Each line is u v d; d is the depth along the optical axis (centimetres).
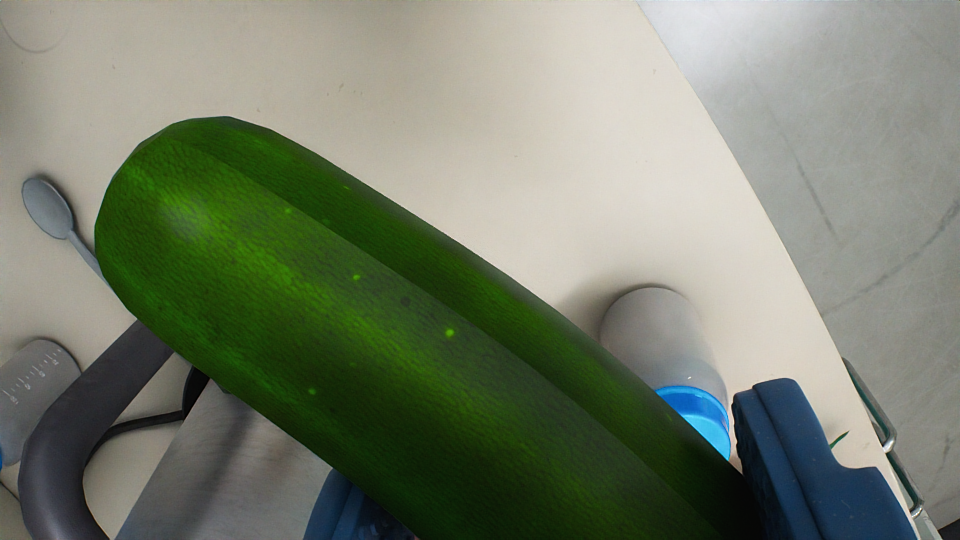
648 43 28.4
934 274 122.0
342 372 8.8
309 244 8.8
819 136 114.5
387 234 9.4
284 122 31.8
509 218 32.5
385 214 9.7
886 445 45.5
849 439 35.5
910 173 114.6
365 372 8.8
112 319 37.9
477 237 33.1
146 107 32.2
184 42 30.6
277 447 27.1
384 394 8.8
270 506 24.5
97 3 30.1
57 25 30.7
